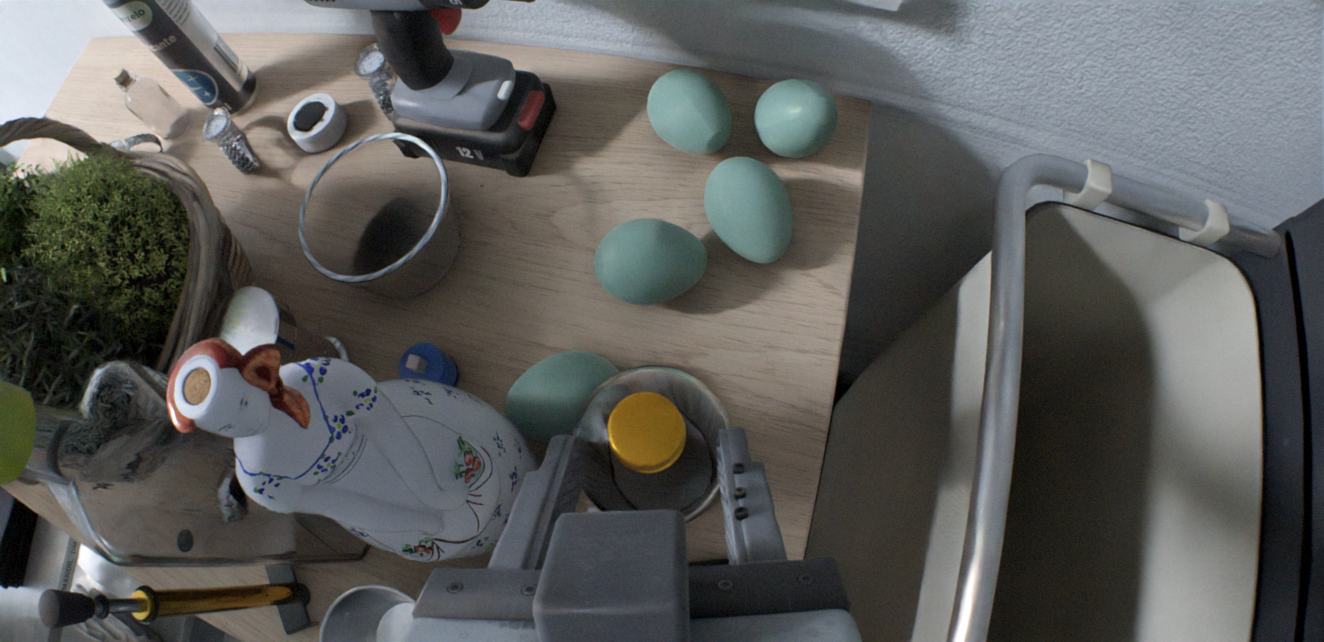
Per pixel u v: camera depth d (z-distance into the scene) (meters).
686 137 0.446
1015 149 0.500
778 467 0.412
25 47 0.674
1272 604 0.314
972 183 0.566
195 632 1.208
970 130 0.498
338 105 0.511
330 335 0.455
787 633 0.132
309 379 0.196
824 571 0.153
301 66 0.556
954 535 0.424
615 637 0.120
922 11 0.397
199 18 0.452
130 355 0.366
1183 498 0.433
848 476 0.800
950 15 0.391
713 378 0.434
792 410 0.423
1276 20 0.275
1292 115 0.333
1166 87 0.370
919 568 0.473
